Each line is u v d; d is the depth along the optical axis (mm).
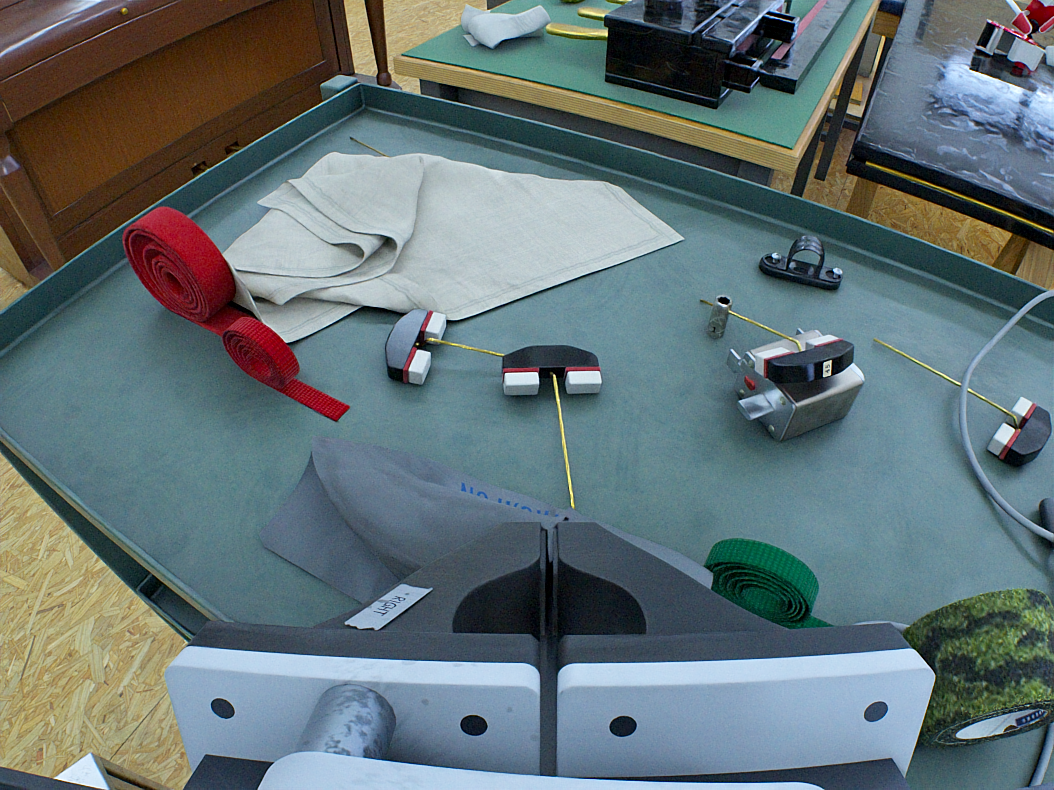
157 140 1866
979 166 693
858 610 276
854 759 68
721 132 754
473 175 495
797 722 66
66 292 417
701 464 331
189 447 337
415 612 100
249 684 67
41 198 1606
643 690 66
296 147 556
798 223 469
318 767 52
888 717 66
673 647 72
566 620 122
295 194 486
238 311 406
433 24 3261
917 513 309
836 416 344
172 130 1898
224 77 1980
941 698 209
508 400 359
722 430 345
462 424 348
